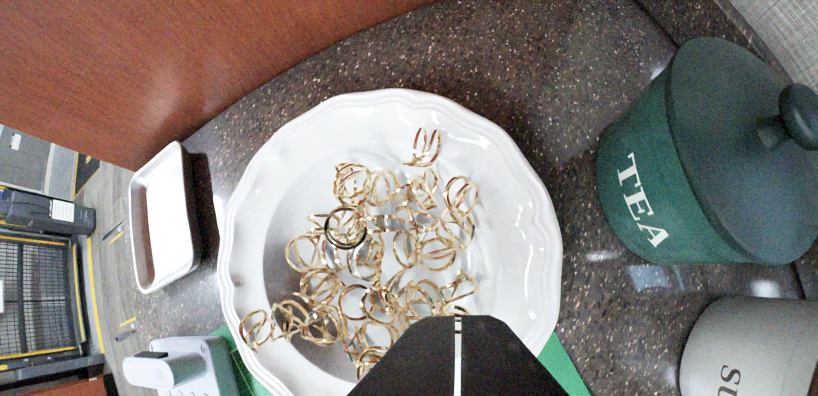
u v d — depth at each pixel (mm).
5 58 69
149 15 115
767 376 60
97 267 1400
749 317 87
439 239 136
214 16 142
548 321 111
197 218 196
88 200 1574
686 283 131
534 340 111
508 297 124
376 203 146
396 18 207
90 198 1571
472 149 139
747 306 94
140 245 195
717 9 111
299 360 133
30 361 771
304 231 167
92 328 1302
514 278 125
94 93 131
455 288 144
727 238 68
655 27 170
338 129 154
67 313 1246
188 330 181
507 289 125
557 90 173
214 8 137
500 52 186
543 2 191
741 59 74
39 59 86
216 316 179
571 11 185
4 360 685
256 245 150
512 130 172
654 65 164
